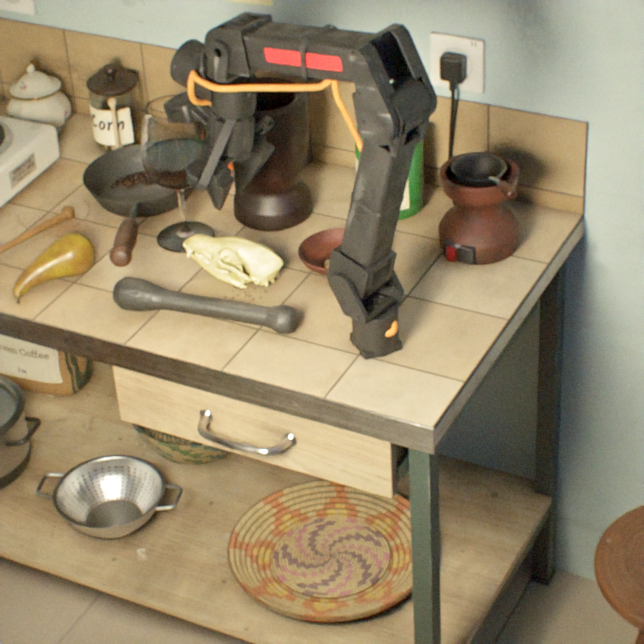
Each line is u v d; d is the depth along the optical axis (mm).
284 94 2331
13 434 2680
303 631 2399
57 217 2396
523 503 2610
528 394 2586
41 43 2662
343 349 2099
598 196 2324
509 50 2264
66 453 2782
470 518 2587
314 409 2028
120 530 2533
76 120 2685
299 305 2190
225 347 2117
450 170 2254
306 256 2260
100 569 2535
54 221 2390
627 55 2182
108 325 2175
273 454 2082
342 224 2360
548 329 2439
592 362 2491
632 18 2150
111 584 2505
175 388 2154
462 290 2199
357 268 2007
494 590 2449
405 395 2010
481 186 2204
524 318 2375
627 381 2479
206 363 2089
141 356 2127
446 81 2304
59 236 2375
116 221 2403
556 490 2641
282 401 2048
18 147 2466
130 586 2499
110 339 2147
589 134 2276
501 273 2229
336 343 2111
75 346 2179
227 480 2698
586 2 2169
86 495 2686
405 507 2569
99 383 2946
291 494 2610
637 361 2449
